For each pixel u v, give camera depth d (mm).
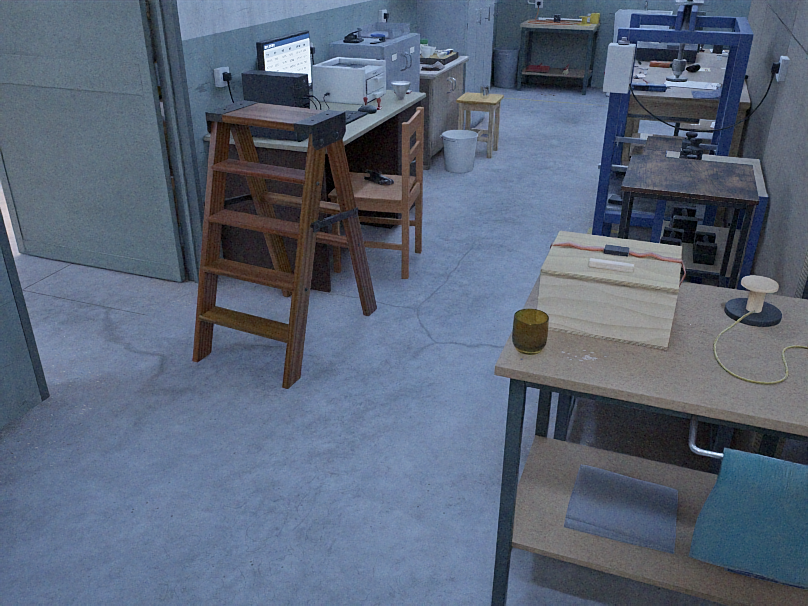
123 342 3272
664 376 1561
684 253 3011
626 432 2691
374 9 5231
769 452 2183
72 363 3114
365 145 4332
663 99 4074
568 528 1932
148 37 3276
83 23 3341
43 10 3387
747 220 2228
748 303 1796
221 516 2305
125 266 3896
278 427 2716
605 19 8166
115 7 3245
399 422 2744
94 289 3751
